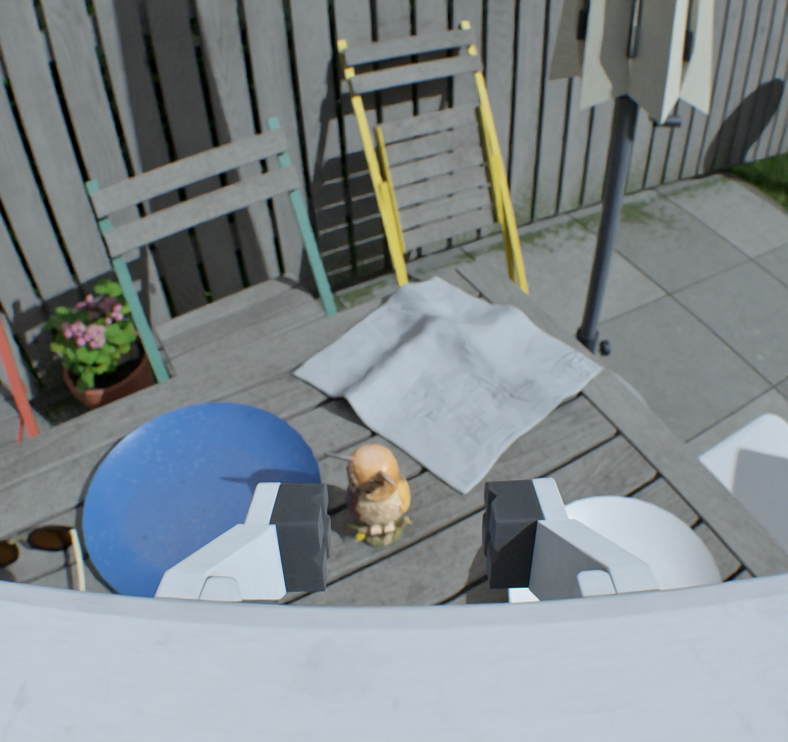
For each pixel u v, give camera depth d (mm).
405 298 908
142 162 1515
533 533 122
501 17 1693
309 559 125
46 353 1722
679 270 2180
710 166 2595
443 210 1802
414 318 881
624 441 739
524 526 121
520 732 67
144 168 1529
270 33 1446
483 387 802
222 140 1585
